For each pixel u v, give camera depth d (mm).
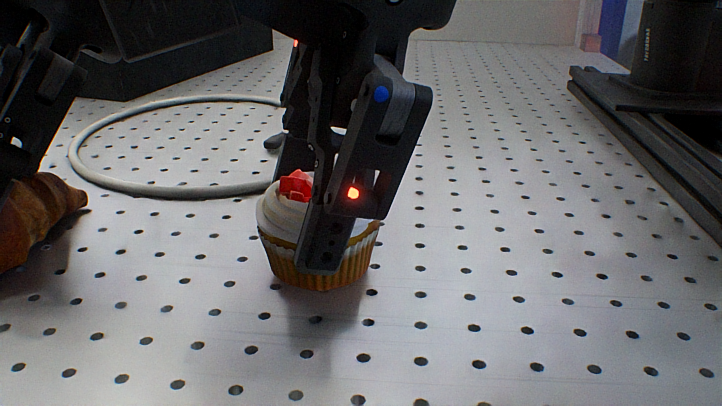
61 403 213
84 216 362
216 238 335
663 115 576
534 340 249
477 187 402
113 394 218
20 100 241
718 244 324
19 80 246
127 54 196
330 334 254
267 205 285
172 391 221
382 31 213
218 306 273
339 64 233
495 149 475
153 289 286
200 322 262
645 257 313
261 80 705
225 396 219
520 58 844
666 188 396
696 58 486
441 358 239
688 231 342
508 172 428
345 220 244
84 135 498
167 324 260
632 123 463
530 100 621
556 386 223
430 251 321
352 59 218
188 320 263
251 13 219
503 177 419
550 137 505
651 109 473
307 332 256
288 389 223
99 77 618
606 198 386
